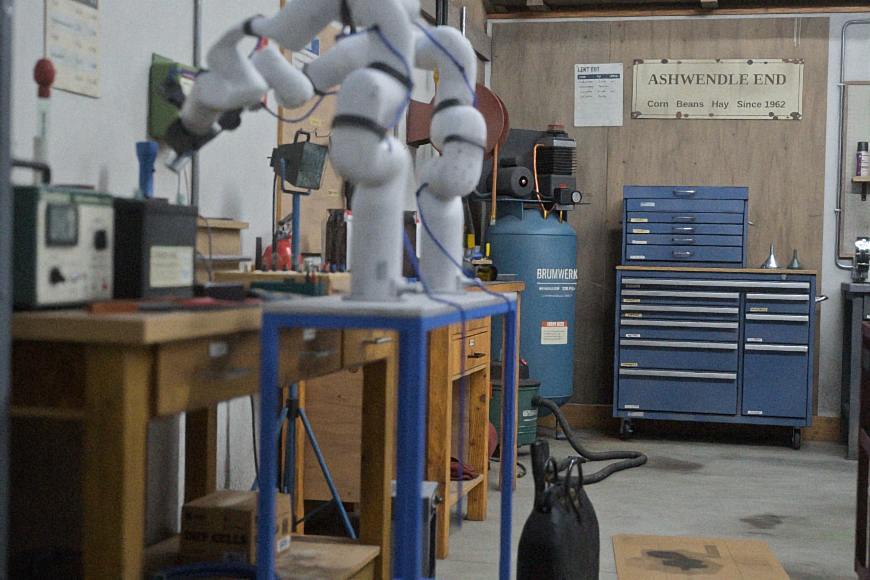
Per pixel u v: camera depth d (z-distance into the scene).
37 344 2.165
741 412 7.103
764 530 4.966
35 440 2.977
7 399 1.996
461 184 2.928
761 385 7.054
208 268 3.130
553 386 7.092
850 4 7.553
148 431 3.564
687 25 7.580
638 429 7.705
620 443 7.204
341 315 2.276
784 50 7.461
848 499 5.655
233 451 4.162
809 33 7.428
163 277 2.534
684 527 4.989
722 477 6.154
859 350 6.771
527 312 7.047
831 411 7.456
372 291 2.442
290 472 4.037
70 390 2.153
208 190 3.912
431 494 3.724
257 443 4.365
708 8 7.548
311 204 4.774
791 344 7.017
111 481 2.064
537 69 7.781
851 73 7.391
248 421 4.281
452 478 4.850
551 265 7.059
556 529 3.467
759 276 7.063
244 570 3.190
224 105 2.616
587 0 7.608
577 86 7.727
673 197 7.210
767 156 7.496
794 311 7.006
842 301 7.429
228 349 2.418
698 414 7.152
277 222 4.474
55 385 2.159
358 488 4.488
